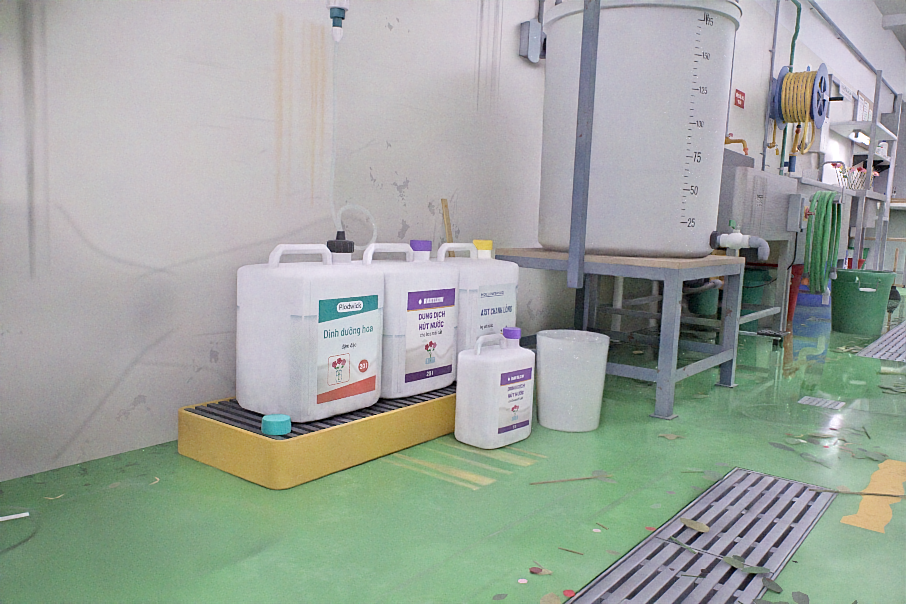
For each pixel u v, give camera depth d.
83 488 1.451
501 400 1.785
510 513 1.414
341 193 2.112
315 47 1.983
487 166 2.664
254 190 1.874
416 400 1.834
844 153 7.504
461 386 1.815
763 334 2.896
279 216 1.945
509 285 2.147
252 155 1.859
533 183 2.922
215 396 1.844
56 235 1.503
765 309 3.587
